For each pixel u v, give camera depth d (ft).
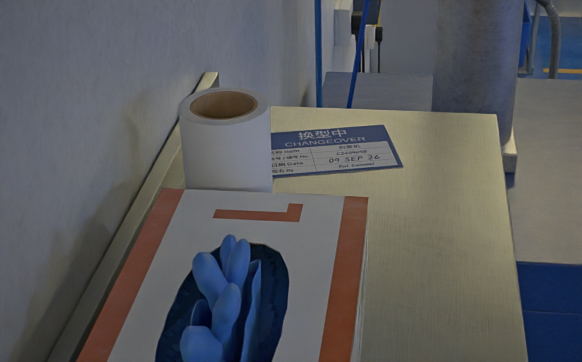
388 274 1.900
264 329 1.591
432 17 11.083
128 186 1.968
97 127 1.758
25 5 1.407
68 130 1.611
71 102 1.618
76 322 1.623
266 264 1.753
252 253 1.795
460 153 2.354
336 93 4.818
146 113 2.076
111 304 1.466
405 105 4.675
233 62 3.027
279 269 1.748
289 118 2.551
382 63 11.460
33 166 1.467
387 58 11.419
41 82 1.483
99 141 1.773
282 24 4.063
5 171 1.366
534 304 3.539
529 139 4.325
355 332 1.428
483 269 1.908
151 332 1.402
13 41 1.371
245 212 1.702
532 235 3.610
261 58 3.561
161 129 2.205
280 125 2.514
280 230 1.646
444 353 1.680
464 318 1.768
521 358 1.663
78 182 1.671
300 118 2.549
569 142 4.291
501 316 1.771
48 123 1.520
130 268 1.552
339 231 1.640
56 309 1.590
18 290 1.429
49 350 1.565
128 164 1.961
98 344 1.379
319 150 2.378
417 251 1.971
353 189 2.205
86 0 1.666
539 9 13.753
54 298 1.579
